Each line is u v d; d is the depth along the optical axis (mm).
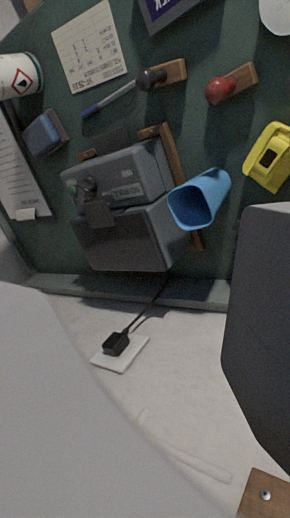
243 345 92
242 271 87
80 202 567
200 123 452
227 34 375
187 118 459
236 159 452
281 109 387
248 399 94
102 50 472
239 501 296
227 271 577
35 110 621
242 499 283
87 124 568
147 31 423
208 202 402
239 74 375
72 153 630
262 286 78
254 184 458
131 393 461
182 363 477
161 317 602
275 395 80
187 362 475
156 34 419
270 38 355
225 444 347
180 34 403
